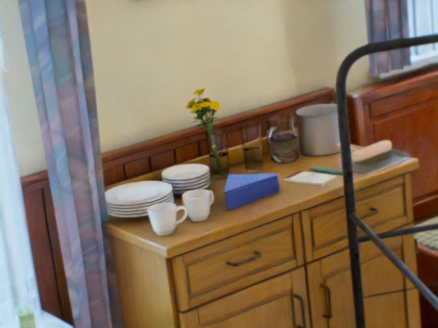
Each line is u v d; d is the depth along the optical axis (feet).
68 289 11.010
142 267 10.800
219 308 10.785
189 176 11.688
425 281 12.899
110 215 11.311
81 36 10.698
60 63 10.593
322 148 12.348
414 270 12.203
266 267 11.066
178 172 11.829
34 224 11.341
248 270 10.919
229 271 10.789
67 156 10.825
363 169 11.674
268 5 12.631
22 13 10.264
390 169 11.719
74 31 10.626
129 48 11.710
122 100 11.760
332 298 11.599
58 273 11.586
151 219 10.572
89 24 11.404
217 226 10.674
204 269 10.618
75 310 11.071
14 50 10.987
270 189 11.350
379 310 12.008
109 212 11.187
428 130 14.017
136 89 11.835
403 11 12.951
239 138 12.623
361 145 13.221
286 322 11.297
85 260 11.106
